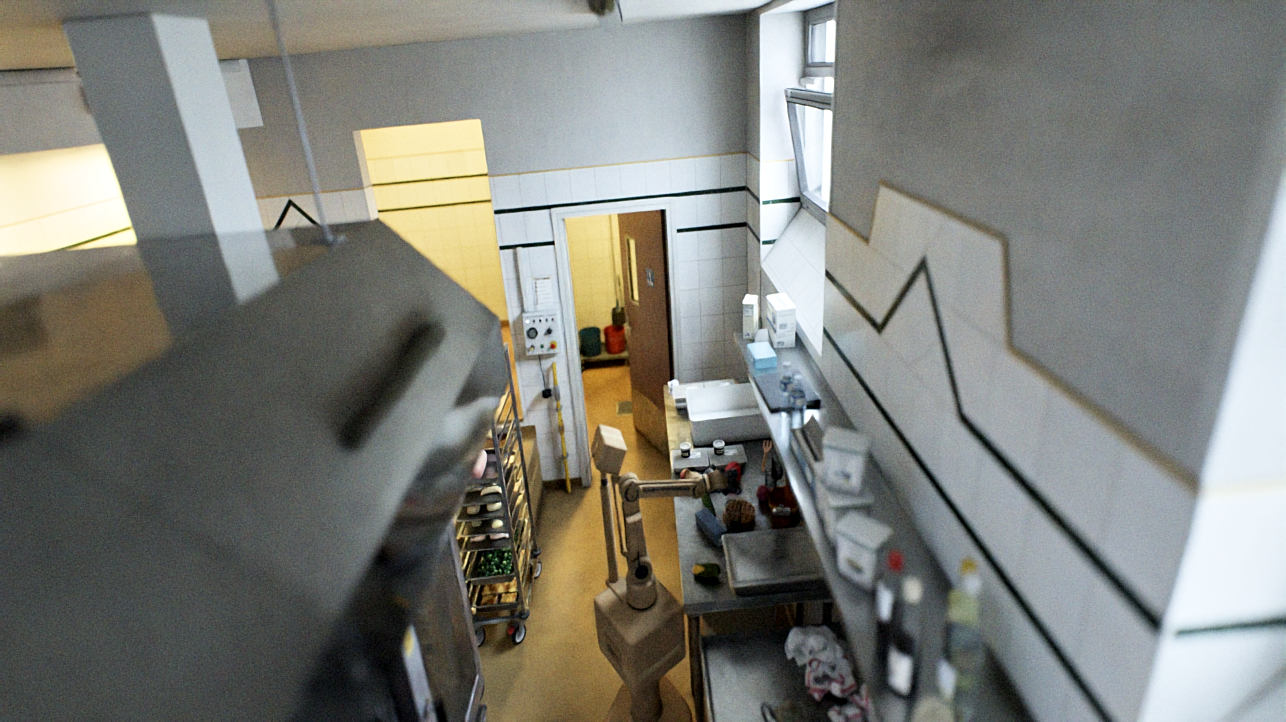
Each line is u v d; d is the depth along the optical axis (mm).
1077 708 1225
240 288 1374
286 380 1217
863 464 1865
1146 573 1027
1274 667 1032
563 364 5064
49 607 714
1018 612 1410
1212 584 966
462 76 4319
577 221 7423
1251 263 817
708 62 4367
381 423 1327
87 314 1290
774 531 2960
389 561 1146
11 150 3494
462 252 6776
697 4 3259
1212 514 920
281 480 1052
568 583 4439
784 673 2535
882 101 2012
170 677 751
